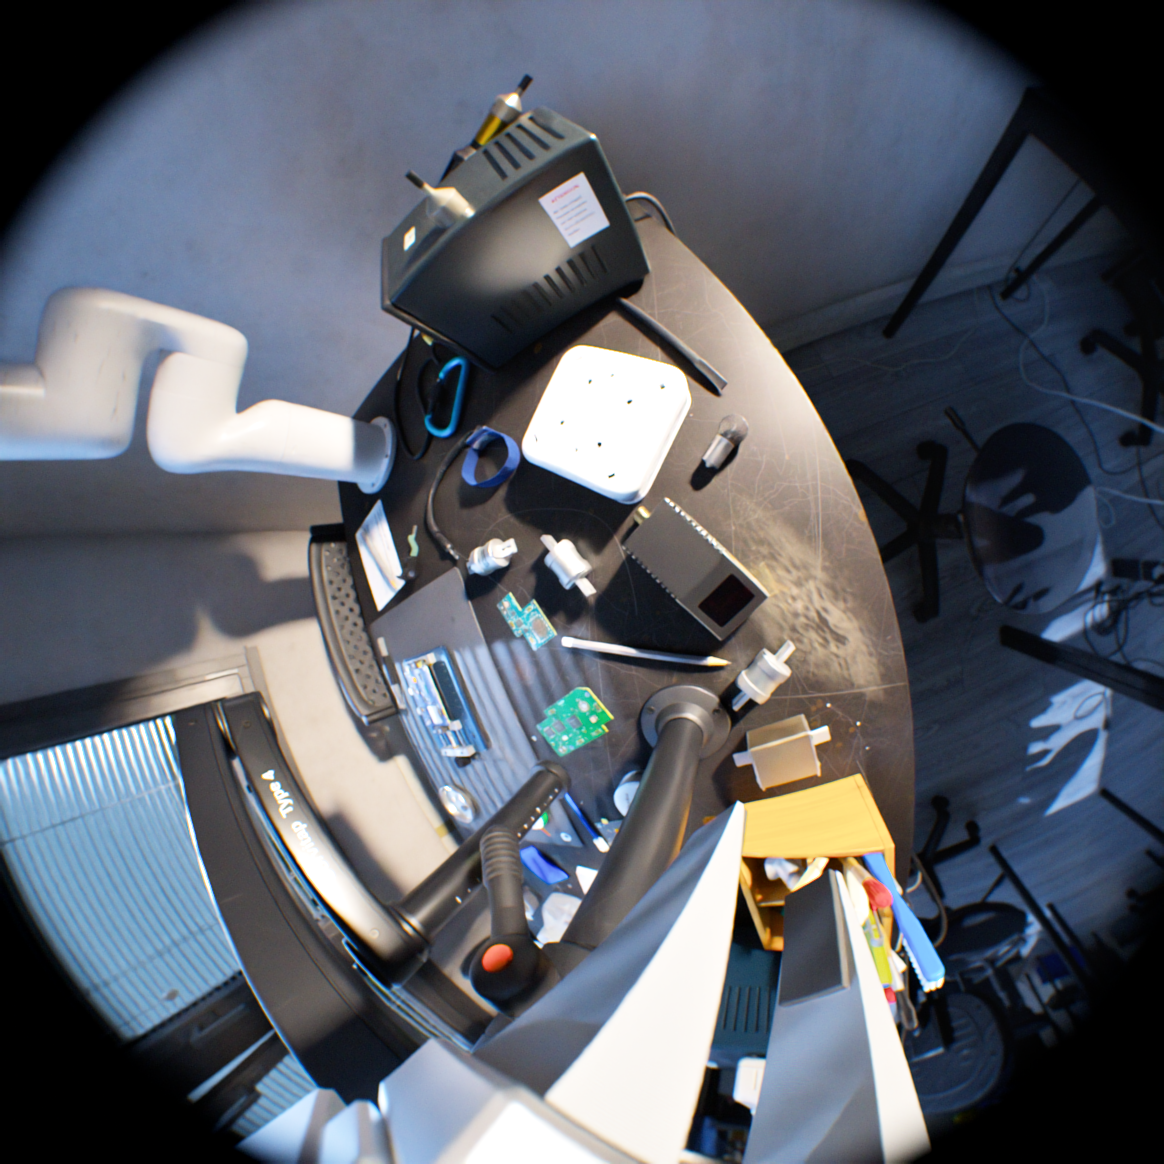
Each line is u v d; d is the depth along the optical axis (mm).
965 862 459
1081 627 315
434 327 203
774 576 210
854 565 183
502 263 166
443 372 317
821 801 180
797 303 561
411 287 156
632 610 259
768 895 175
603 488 222
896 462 636
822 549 193
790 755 184
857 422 674
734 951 187
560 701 297
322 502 725
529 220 135
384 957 68
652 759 185
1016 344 337
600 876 98
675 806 137
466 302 191
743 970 159
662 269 212
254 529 635
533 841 346
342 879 89
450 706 360
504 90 99
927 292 430
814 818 168
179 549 430
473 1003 449
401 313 174
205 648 446
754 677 198
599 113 142
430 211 115
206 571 491
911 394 576
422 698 357
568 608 284
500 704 331
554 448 235
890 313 547
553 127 89
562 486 276
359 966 62
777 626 211
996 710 491
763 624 216
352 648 462
